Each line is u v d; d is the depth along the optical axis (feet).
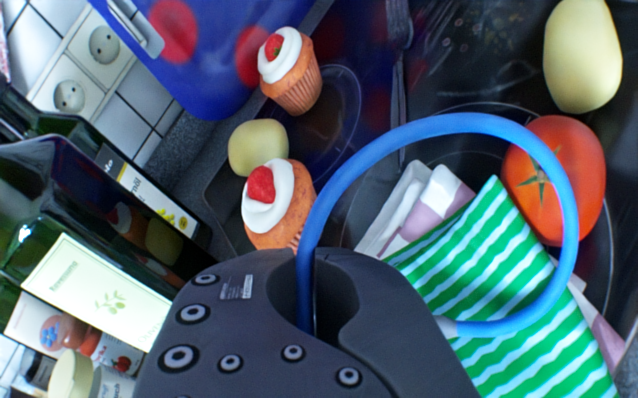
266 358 0.235
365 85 1.355
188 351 0.237
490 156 0.967
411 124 0.593
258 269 0.368
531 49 1.028
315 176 1.301
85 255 0.831
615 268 0.702
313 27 1.752
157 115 1.764
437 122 0.598
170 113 1.798
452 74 1.152
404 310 0.287
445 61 1.190
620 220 0.731
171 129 1.797
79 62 1.475
